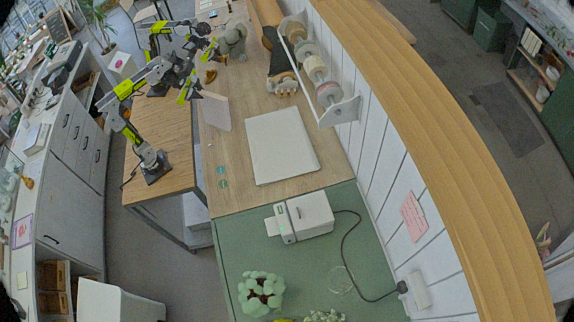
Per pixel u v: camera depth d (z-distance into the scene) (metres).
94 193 1.988
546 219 1.680
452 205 0.474
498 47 2.803
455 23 3.199
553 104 1.895
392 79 0.656
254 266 0.987
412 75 0.660
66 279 1.333
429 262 0.618
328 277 0.941
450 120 0.577
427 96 0.619
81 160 1.897
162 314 1.620
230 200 1.138
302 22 1.158
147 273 1.854
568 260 0.825
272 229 0.982
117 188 2.287
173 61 0.994
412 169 0.620
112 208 2.179
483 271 0.397
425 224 0.605
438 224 0.545
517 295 0.352
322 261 0.975
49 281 1.310
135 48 3.549
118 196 2.241
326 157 1.202
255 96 1.430
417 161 0.545
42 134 1.479
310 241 1.020
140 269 1.872
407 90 0.634
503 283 0.374
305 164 1.180
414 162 0.560
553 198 1.760
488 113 2.335
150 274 1.849
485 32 2.703
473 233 0.439
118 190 2.275
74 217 1.613
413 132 0.569
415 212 0.649
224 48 1.498
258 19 1.327
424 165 0.526
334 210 1.075
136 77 0.944
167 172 1.241
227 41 1.491
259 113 1.366
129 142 1.372
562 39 1.672
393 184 0.775
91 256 1.668
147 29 1.149
